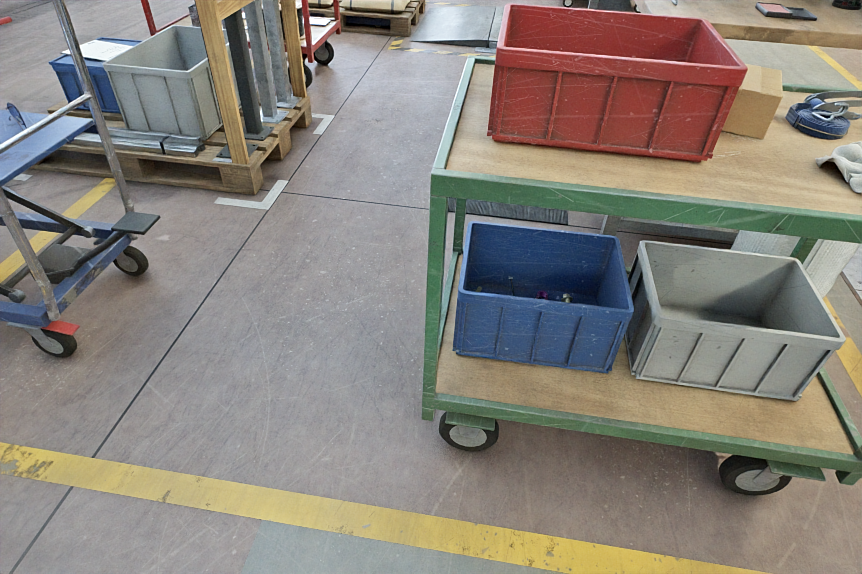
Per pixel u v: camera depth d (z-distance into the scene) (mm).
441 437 1502
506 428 1532
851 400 1652
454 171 884
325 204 2379
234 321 1814
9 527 1274
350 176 2571
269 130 2574
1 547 1239
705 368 1278
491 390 1296
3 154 1456
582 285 1533
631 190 858
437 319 1088
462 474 1419
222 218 2269
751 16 1597
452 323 1464
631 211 864
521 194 875
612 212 870
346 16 4337
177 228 2203
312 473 1406
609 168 935
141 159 2416
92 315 1812
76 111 2675
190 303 1872
